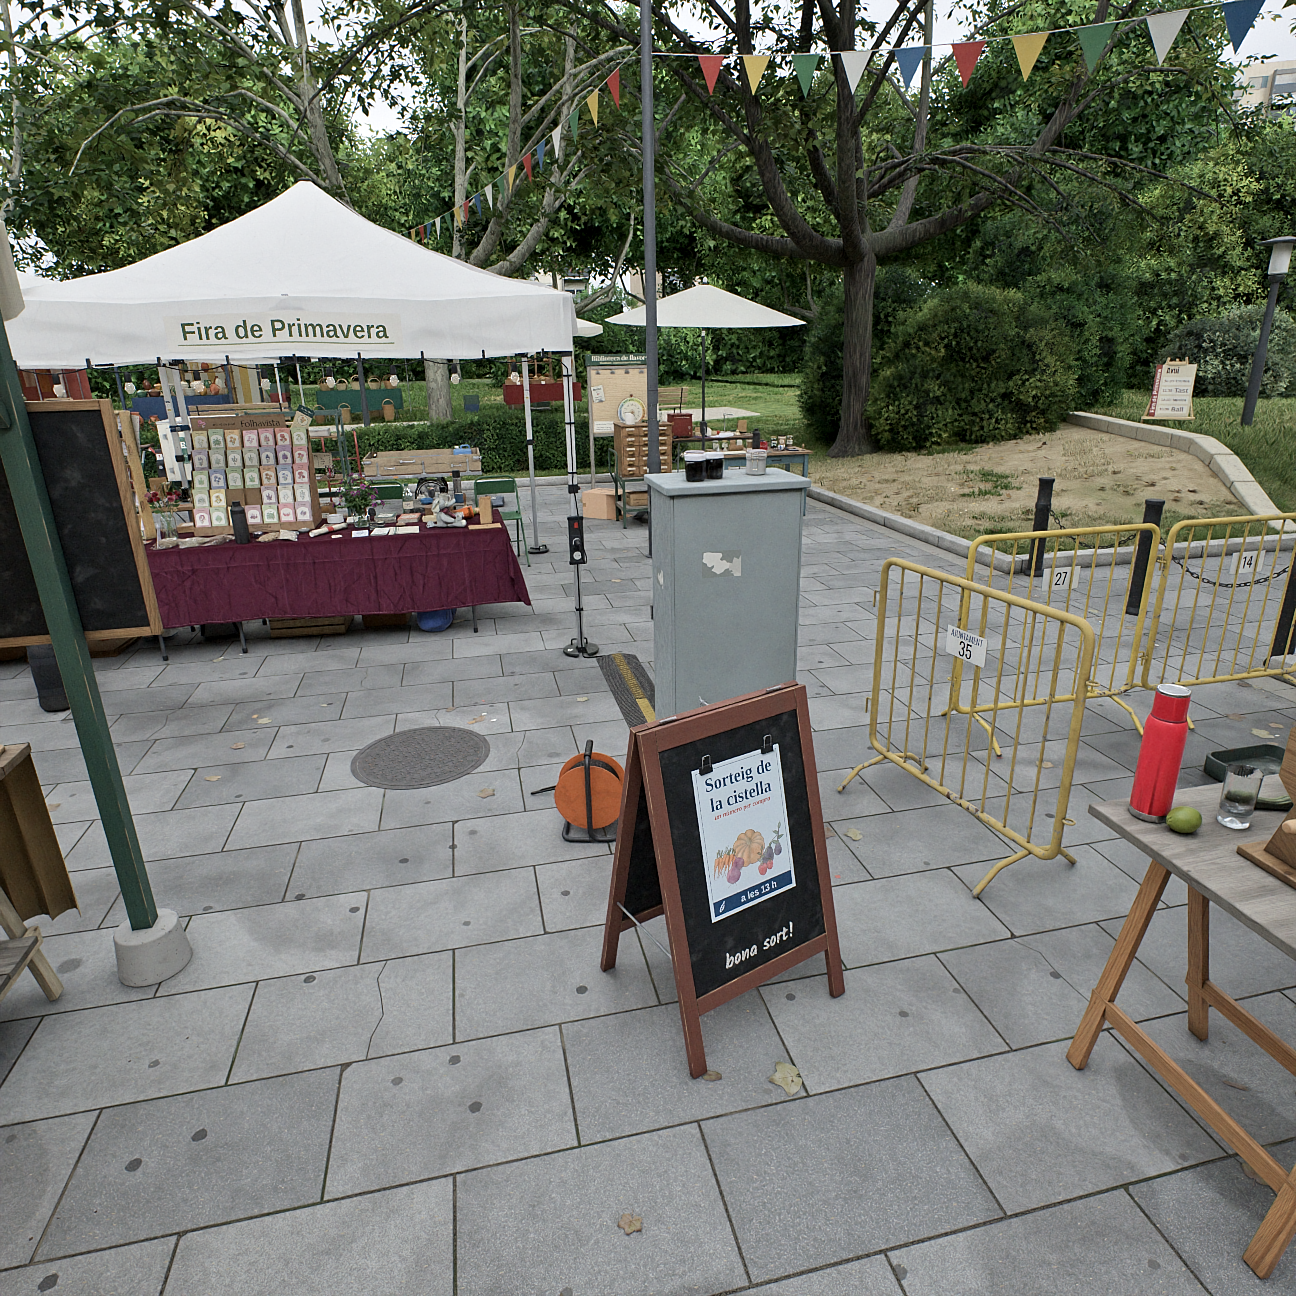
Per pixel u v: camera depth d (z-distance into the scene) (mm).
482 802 3539
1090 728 4099
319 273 4658
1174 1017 2324
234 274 4564
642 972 2544
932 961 2561
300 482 5616
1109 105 22205
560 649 5367
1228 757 3684
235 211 25757
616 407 10631
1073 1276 1680
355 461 12241
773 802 2275
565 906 2857
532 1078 2176
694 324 7372
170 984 2532
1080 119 23125
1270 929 1554
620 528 9078
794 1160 1939
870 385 12763
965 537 7714
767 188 10175
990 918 2748
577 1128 2034
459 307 4482
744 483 2864
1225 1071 2147
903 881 2951
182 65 12930
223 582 5150
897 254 32379
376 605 5398
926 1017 2347
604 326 35551
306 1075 2199
